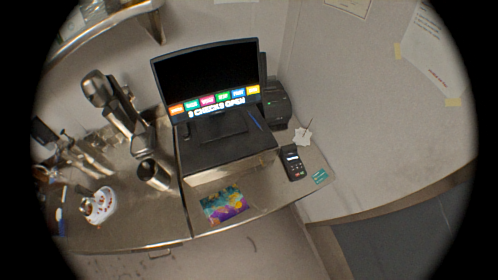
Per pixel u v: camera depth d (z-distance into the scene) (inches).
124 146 27.07
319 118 27.78
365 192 20.17
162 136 29.20
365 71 14.96
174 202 22.03
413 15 5.62
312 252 45.51
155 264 38.12
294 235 49.65
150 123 31.07
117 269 31.72
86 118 21.48
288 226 51.69
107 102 15.01
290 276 40.31
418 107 9.56
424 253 8.46
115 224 17.71
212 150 23.18
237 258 44.12
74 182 19.70
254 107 28.86
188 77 16.30
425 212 9.96
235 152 23.21
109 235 16.17
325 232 37.42
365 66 14.64
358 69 15.88
